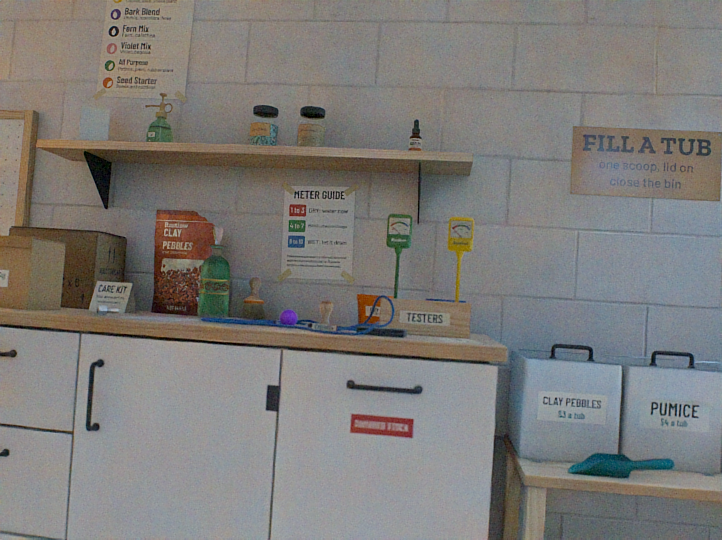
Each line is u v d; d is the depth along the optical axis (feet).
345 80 6.462
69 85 6.831
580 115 6.161
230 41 6.632
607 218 6.083
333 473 4.413
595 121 6.141
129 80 6.737
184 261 6.165
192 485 4.530
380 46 6.435
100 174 6.510
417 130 5.980
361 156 5.768
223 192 6.558
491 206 6.222
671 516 5.876
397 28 6.423
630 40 6.138
